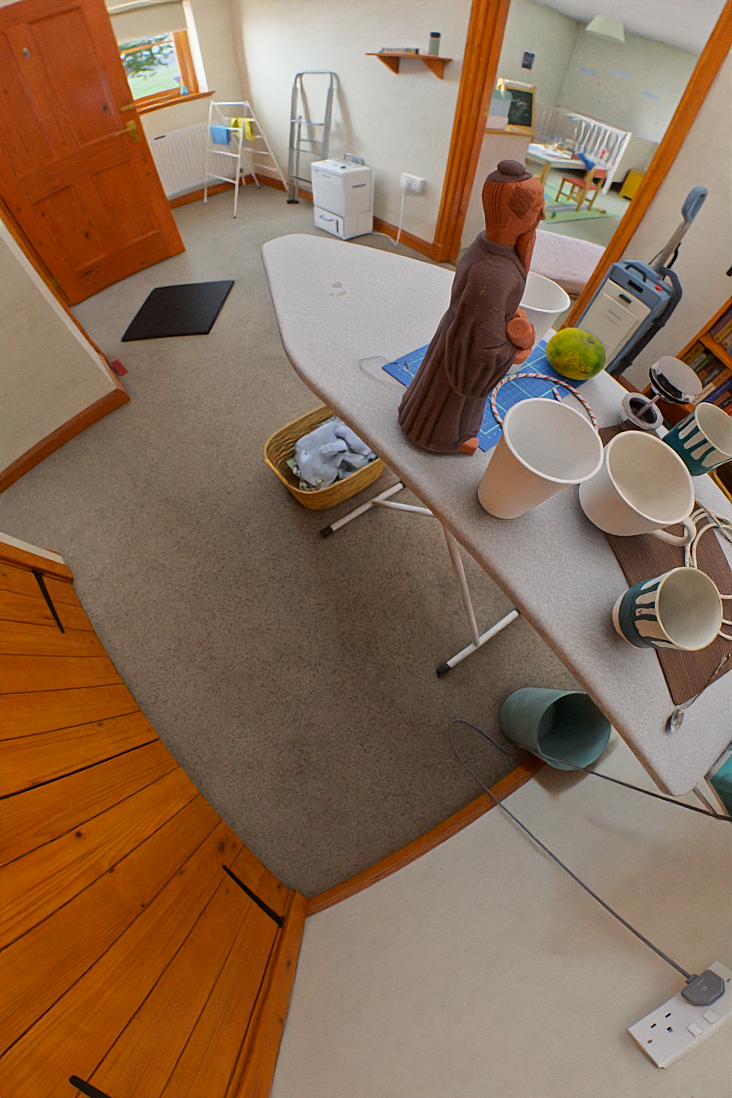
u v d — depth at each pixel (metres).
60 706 0.787
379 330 0.466
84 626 1.149
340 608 1.242
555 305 0.352
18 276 0.720
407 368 0.443
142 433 1.429
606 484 0.318
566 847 0.635
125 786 0.787
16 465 1.318
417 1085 0.172
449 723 1.142
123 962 0.348
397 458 0.410
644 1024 0.131
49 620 0.979
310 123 1.271
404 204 1.580
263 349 1.552
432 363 0.302
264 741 1.122
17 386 1.053
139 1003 0.278
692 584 0.286
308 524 1.320
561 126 2.273
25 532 1.309
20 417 1.168
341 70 0.850
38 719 0.685
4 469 1.291
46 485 1.368
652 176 0.625
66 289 1.584
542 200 0.148
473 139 0.990
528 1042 0.201
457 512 0.392
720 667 0.339
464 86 0.692
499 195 0.148
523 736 0.938
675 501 0.331
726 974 0.128
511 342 0.242
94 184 1.087
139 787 0.831
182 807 0.917
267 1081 0.209
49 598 1.045
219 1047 0.263
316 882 0.987
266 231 1.889
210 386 1.493
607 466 0.313
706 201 0.561
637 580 0.369
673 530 0.387
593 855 0.560
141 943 0.419
